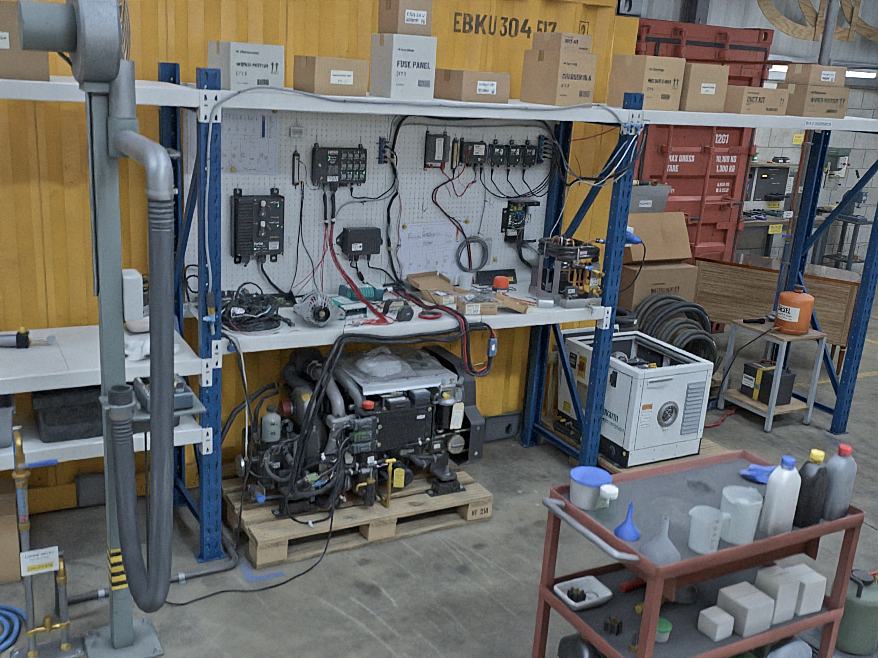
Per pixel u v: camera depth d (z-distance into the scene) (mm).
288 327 3942
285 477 4063
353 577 3917
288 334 3847
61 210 3953
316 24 4265
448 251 4814
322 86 3651
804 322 5764
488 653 3474
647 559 2445
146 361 3626
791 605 2850
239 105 3475
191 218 3804
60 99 3174
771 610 2787
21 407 3869
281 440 4060
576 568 4110
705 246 7744
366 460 4158
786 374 5940
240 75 3480
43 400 3460
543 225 5066
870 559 4376
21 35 2658
